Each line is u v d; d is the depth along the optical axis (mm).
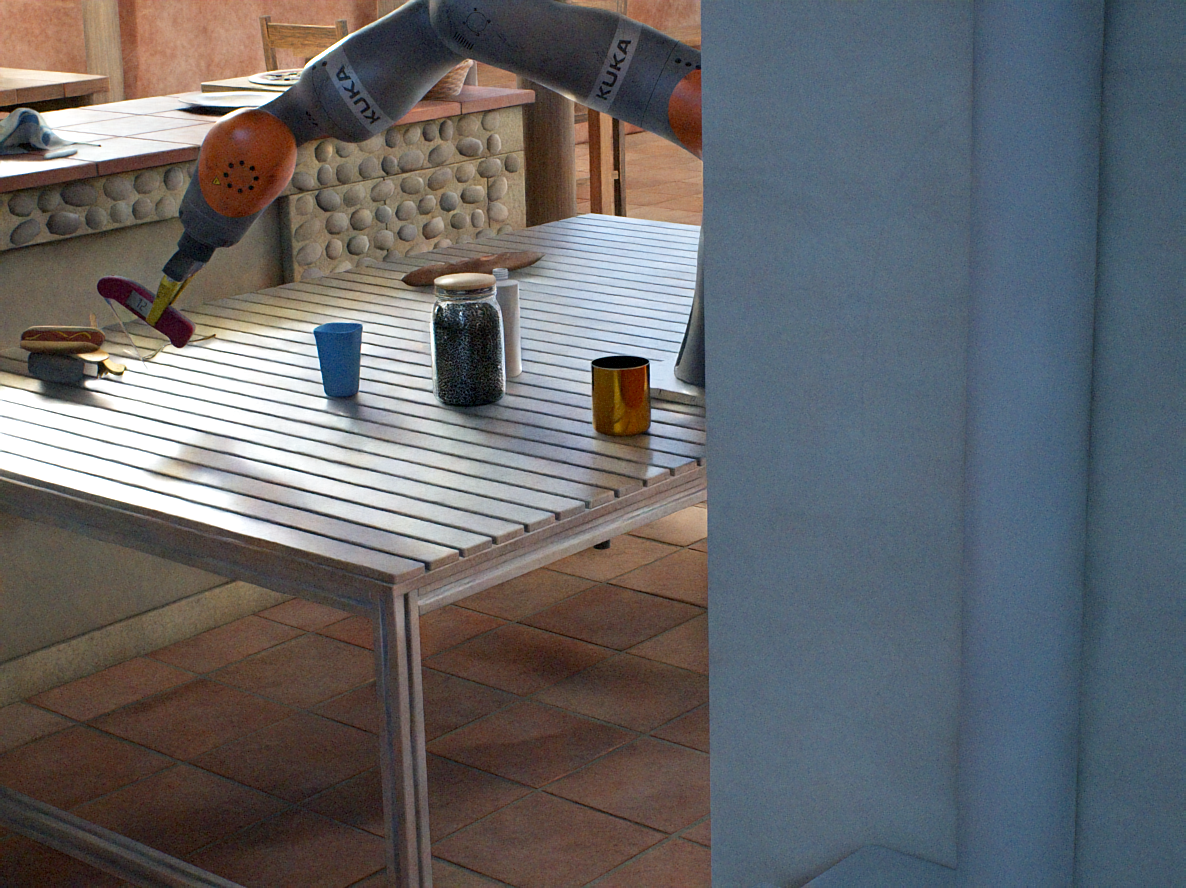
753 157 396
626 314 3681
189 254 3141
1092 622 373
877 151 379
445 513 2643
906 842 409
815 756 418
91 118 4509
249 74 9543
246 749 3784
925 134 372
